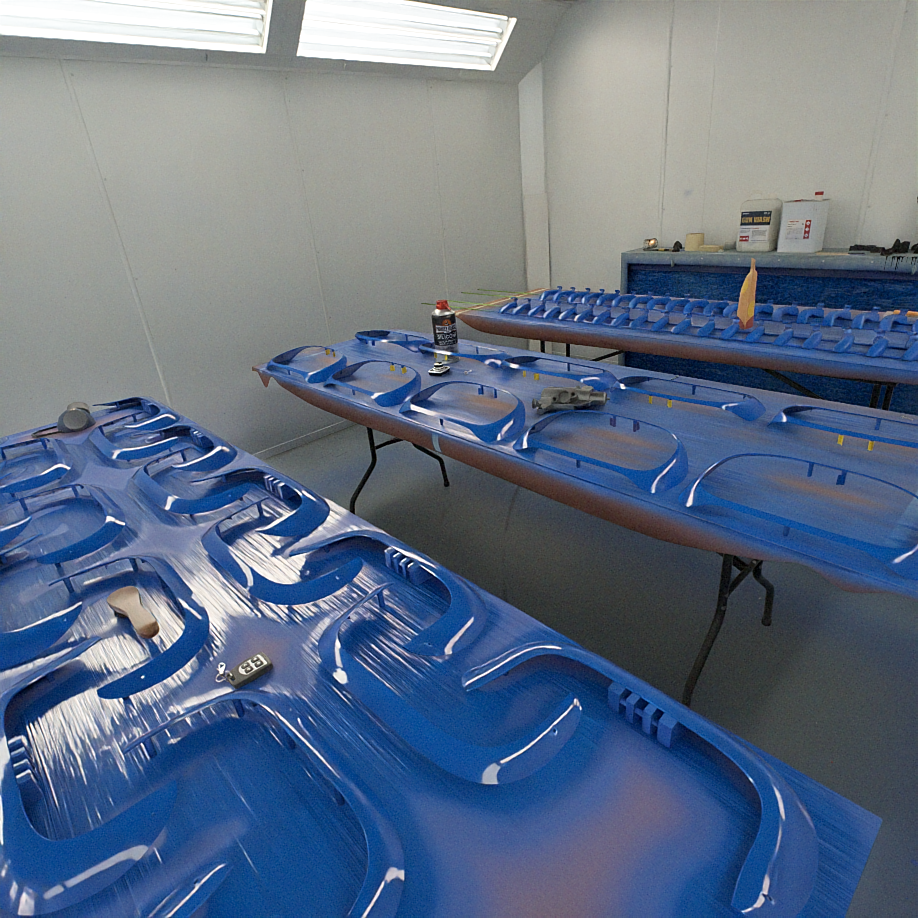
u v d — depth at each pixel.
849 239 3.154
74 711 0.834
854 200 3.078
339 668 0.820
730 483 1.263
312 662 0.882
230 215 3.035
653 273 3.787
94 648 0.955
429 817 0.649
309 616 0.981
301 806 0.673
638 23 3.545
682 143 3.604
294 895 0.588
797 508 1.151
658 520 1.219
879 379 1.870
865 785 1.394
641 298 2.967
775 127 3.220
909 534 1.042
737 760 0.637
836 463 1.303
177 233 2.884
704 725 0.678
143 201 2.749
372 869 0.569
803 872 0.554
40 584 1.139
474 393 1.958
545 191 4.444
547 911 0.555
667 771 0.673
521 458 1.472
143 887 0.607
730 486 1.251
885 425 1.458
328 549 1.152
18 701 0.861
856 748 1.483
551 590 2.159
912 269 2.749
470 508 2.760
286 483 1.355
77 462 1.706
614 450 1.463
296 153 3.185
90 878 0.607
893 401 3.060
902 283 2.859
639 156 3.828
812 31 2.957
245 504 1.372
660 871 0.578
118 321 2.804
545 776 0.681
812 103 3.062
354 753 0.733
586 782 0.670
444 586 1.023
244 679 0.847
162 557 1.191
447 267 4.133
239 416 3.348
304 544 1.189
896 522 1.079
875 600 1.962
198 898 0.562
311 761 0.727
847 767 1.439
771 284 3.294
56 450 1.685
